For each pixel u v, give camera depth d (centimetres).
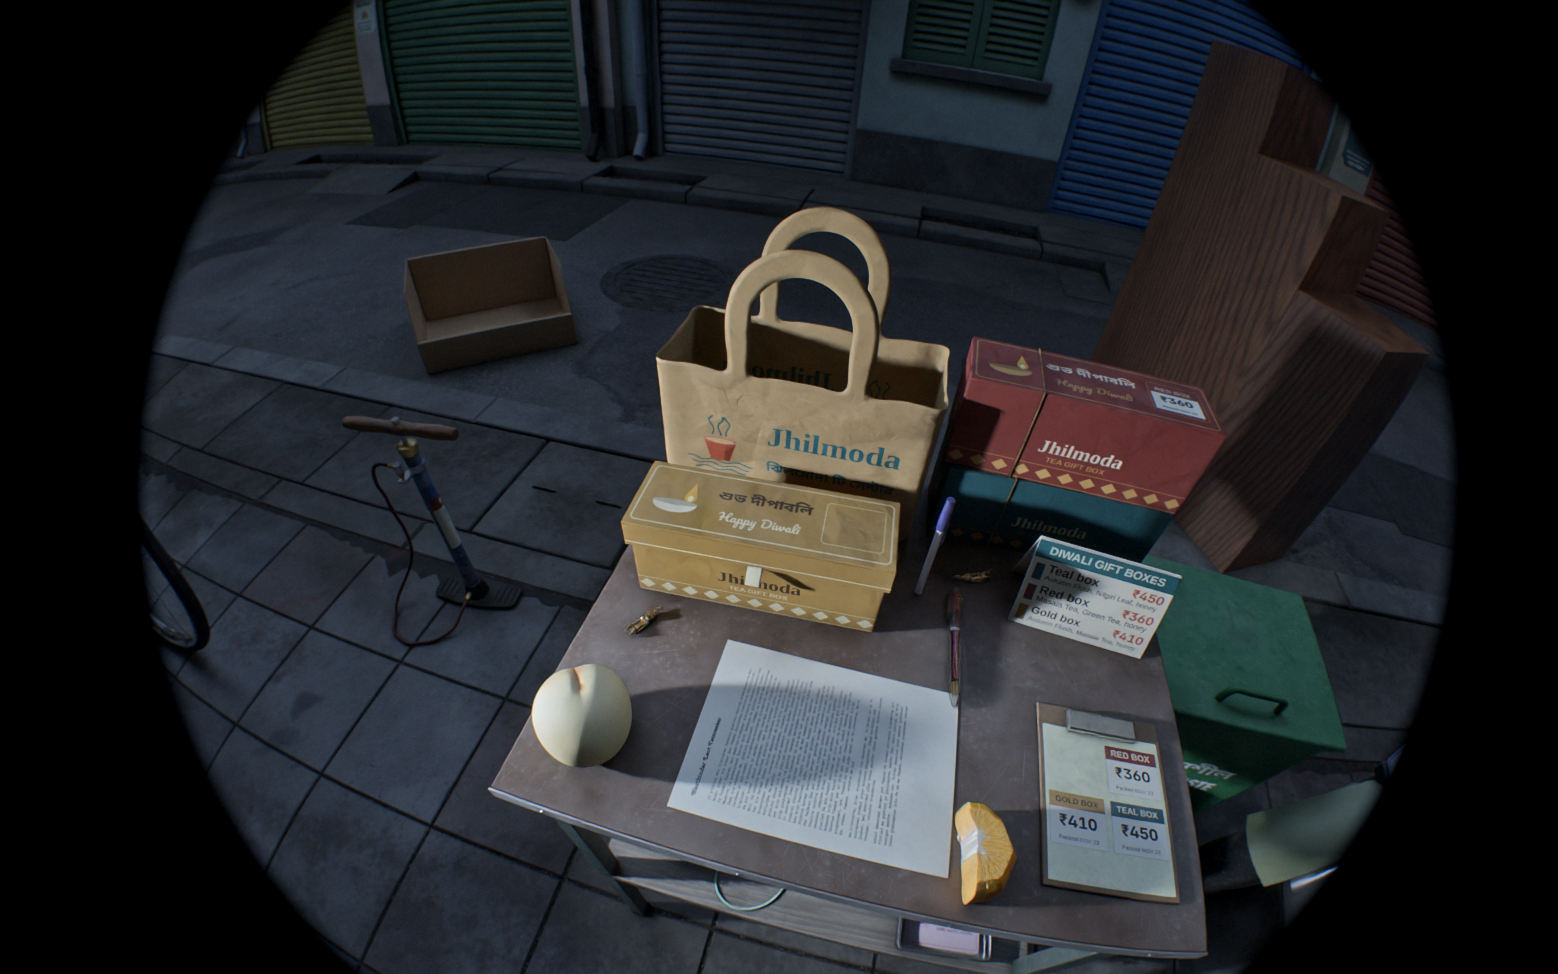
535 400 208.7
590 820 44.7
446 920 91.7
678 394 62.2
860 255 336.8
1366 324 124.2
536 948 91.0
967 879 41.8
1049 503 64.3
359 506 163.8
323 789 105.1
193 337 232.1
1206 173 155.1
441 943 88.6
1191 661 83.1
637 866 74.5
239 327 238.9
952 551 69.6
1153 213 177.4
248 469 171.6
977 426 60.4
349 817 102.1
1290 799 116.9
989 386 57.0
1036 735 52.9
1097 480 60.7
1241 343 153.7
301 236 324.8
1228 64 138.1
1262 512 153.0
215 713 111.3
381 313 251.8
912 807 47.5
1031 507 65.2
